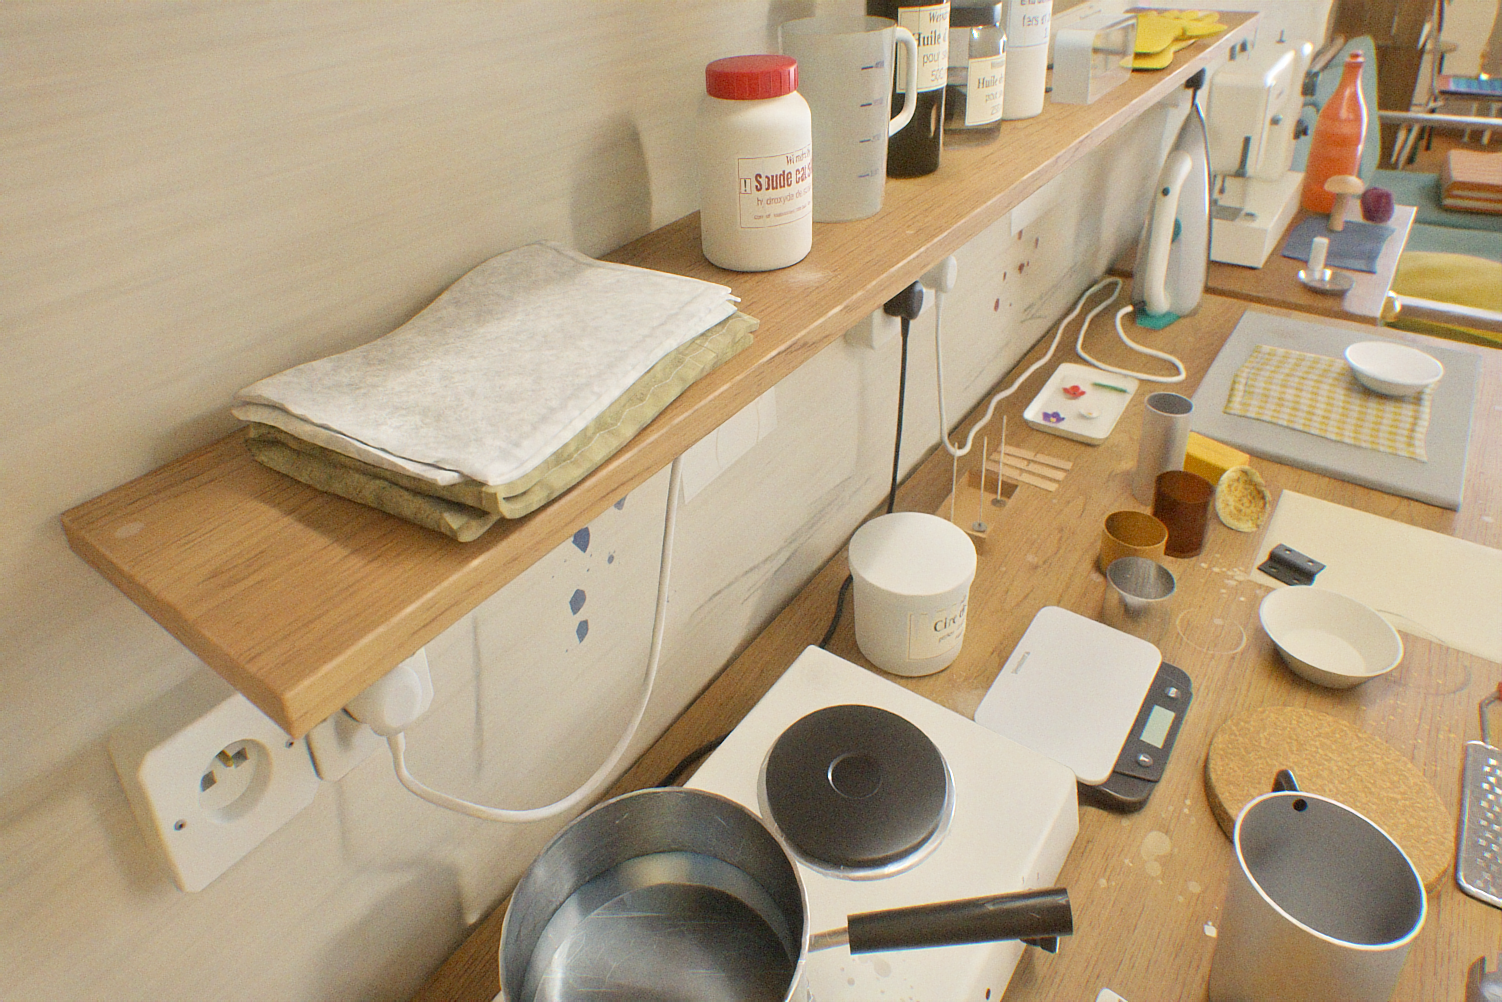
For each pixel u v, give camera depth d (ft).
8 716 1.506
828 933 1.802
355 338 1.862
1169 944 2.318
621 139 2.337
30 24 1.344
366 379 1.599
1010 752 2.541
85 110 1.418
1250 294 5.547
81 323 1.472
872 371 3.701
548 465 1.408
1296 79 6.109
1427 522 3.656
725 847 2.075
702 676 3.165
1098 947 2.321
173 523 1.421
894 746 2.525
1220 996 2.117
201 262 1.597
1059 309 5.451
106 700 1.622
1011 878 2.231
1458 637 3.136
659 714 3.006
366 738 1.944
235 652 1.175
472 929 2.504
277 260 1.702
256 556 1.341
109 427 1.535
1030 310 5.048
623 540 2.676
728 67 2.053
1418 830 2.470
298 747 1.816
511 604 2.369
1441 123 11.382
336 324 1.822
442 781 2.304
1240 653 3.124
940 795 2.387
